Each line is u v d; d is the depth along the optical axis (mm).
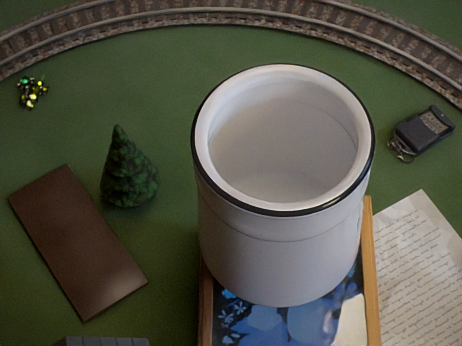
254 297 667
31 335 739
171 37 925
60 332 740
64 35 919
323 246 609
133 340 646
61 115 871
